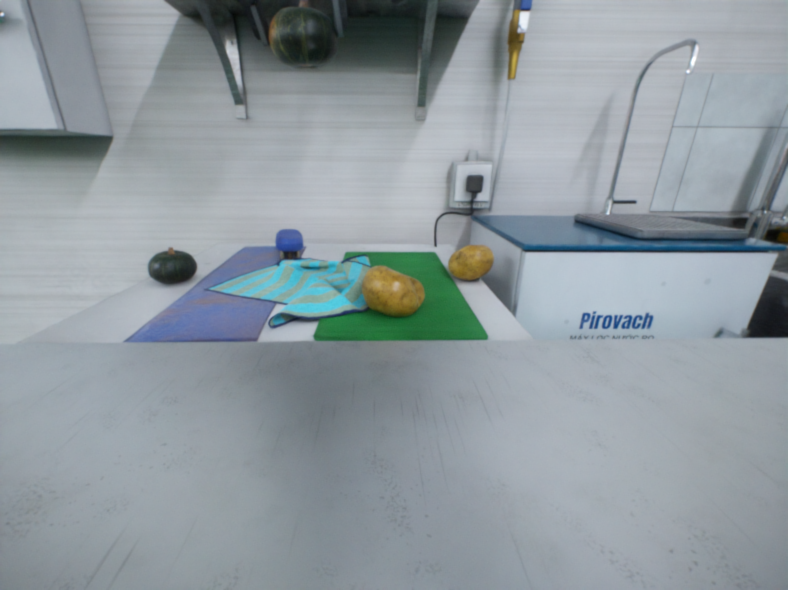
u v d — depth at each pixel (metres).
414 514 0.178
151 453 0.215
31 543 0.164
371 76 0.789
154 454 0.214
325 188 0.875
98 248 0.924
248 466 0.206
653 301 0.607
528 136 0.838
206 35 0.757
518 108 0.816
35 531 0.169
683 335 0.632
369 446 0.221
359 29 0.757
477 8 0.746
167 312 0.463
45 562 0.156
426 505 0.183
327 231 0.915
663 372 0.303
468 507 0.182
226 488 0.192
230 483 0.195
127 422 0.241
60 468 0.204
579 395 0.272
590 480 0.198
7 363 0.310
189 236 0.915
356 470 0.204
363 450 0.218
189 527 0.171
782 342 0.356
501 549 0.162
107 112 0.805
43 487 0.192
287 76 0.787
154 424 0.239
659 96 0.810
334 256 0.766
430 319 0.447
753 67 0.792
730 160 0.860
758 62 0.788
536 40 0.768
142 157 0.844
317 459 0.211
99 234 0.910
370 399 0.266
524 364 0.314
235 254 0.763
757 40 0.773
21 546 0.162
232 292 0.536
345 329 0.418
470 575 0.152
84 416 0.246
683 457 0.214
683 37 0.769
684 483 0.197
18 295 0.969
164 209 0.889
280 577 0.151
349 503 0.184
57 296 0.971
